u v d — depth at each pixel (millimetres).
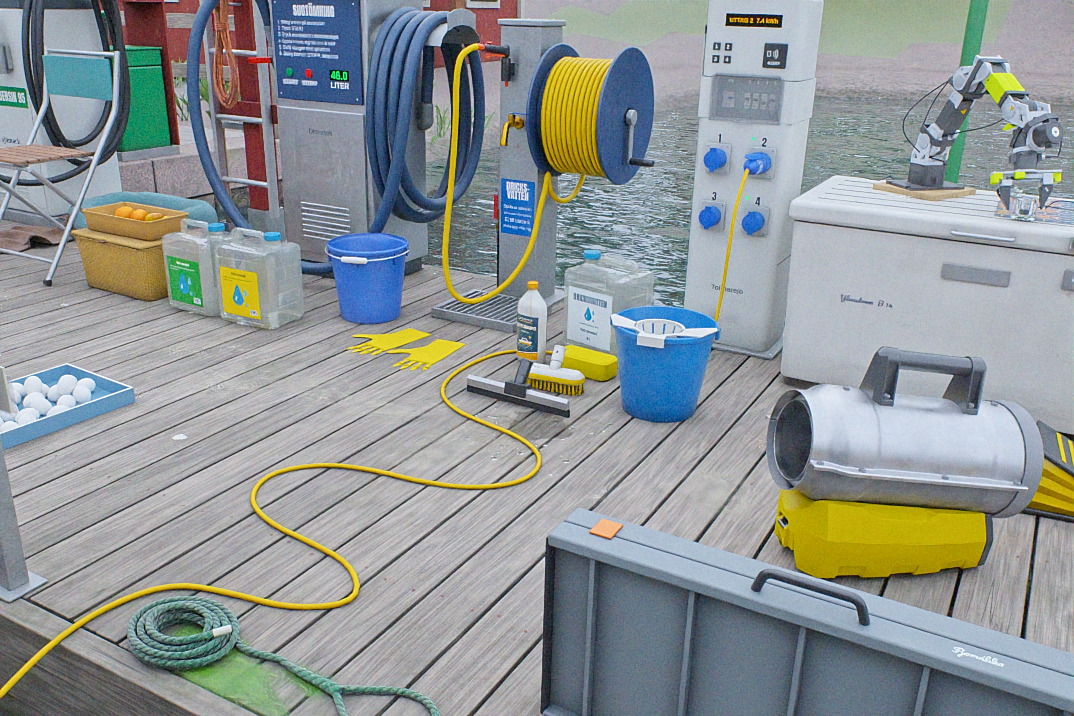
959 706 1149
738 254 2995
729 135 2894
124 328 3168
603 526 1371
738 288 3029
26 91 4276
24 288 3568
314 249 3752
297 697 1519
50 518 2015
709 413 2615
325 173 3605
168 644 1587
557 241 6365
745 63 2805
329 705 1502
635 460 2334
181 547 1921
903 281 2542
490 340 3136
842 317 2657
